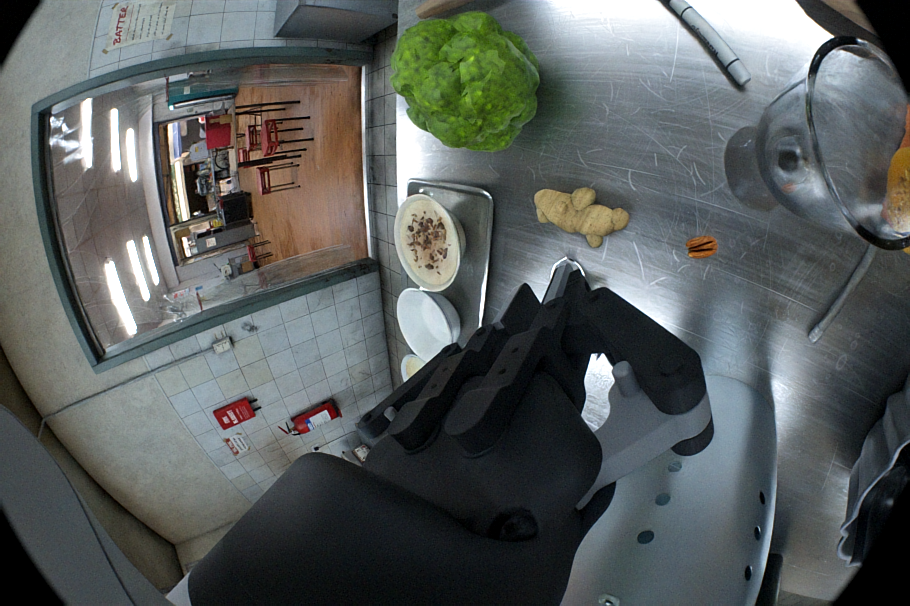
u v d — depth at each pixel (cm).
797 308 13.7
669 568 7.9
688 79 15.6
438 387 9.8
